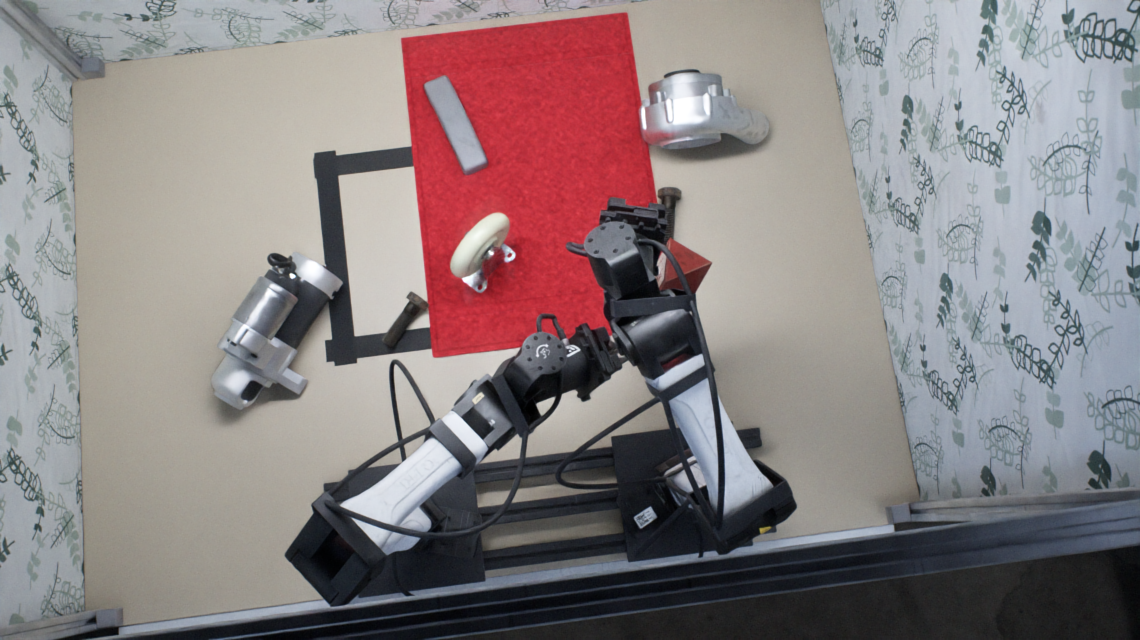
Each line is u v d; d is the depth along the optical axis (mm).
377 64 1691
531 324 1591
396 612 668
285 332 1509
